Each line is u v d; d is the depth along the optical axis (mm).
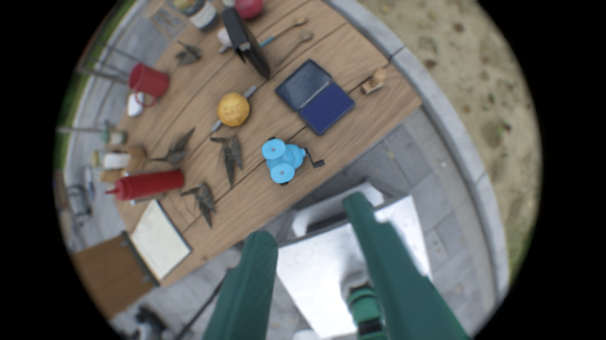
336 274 561
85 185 1768
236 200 383
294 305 1217
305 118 331
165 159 371
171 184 359
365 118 323
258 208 375
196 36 369
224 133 374
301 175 354
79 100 1523
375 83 284
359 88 320
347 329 576
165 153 411
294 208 1129
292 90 337
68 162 1830
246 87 357
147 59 1282
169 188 357
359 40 308
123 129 445
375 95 316
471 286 940
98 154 364
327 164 343
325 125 325
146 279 744
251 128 363
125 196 239
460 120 803
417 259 508
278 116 351
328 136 338
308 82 328
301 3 318
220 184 387
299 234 993
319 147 343
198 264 425
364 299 436
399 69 880
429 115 916
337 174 1079
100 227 1741
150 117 414
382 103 315
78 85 1555
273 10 331
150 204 428
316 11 315
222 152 379
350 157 335
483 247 909
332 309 577
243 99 333
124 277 624
